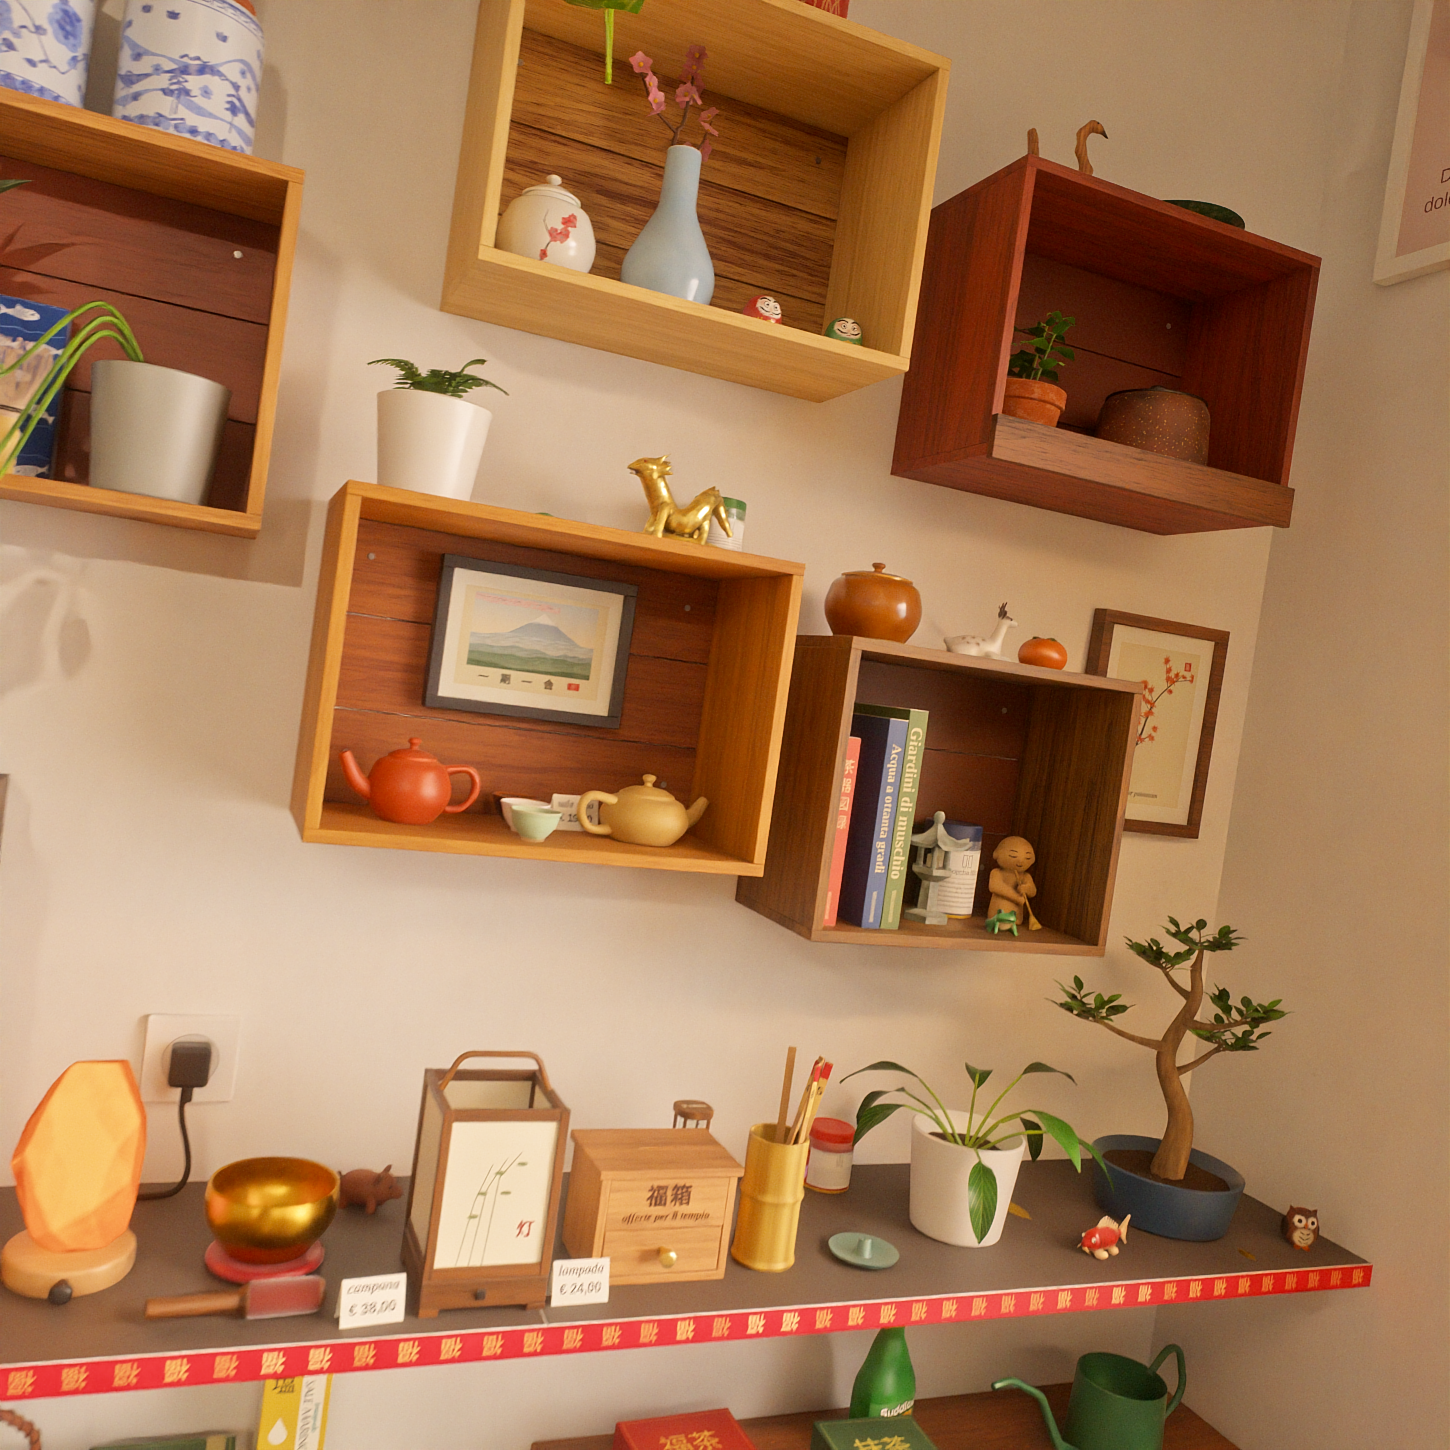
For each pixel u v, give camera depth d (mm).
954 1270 1209
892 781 1241
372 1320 972
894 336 1196
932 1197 1271
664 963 1345
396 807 1099
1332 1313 1411
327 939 1209
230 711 1159
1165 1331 1635
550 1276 1048
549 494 1257
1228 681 1616
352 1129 1232
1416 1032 1356
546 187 1113
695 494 1316
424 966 1247
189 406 1016
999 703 1474
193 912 1160
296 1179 1094
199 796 1154
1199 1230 1357
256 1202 1080
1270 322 1416
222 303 1122
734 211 1300
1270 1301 1490
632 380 1281
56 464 1082
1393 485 1463
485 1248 1009
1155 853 1592
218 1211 998
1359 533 1499
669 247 1155
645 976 1338
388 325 1185
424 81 1180
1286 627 1585
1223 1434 1531
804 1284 1137
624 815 1176
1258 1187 1525
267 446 1028
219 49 1006
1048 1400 1551
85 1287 956
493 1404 1311
